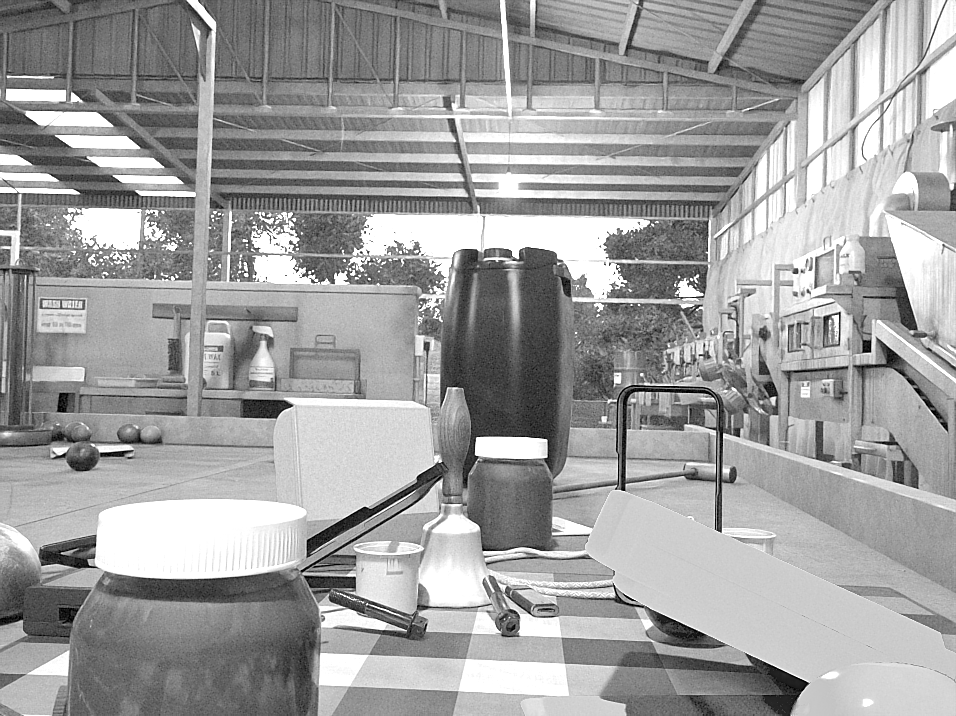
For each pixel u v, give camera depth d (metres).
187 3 2.296
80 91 11.094
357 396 3.699
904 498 0.917
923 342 2.998
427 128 11.881
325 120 11.728
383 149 12.752
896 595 0.765
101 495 1.284
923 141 6.633
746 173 12.565
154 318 3.966
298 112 10.389
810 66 9.761
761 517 1.245
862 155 8.039
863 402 3.553
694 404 8.392
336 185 14.510
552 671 0.526
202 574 0.303
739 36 9.416
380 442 0.856
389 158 12.861
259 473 1.654
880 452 3.274
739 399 4.580
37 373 3.966
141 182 14.731
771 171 11.559
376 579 0.632
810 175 9.892
